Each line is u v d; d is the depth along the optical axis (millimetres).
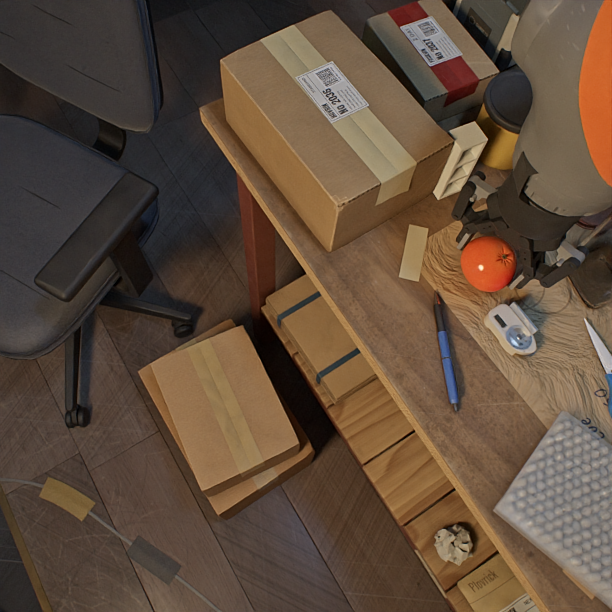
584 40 347
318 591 1304
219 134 741
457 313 655
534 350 624
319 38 675
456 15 822
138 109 990
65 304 1054
